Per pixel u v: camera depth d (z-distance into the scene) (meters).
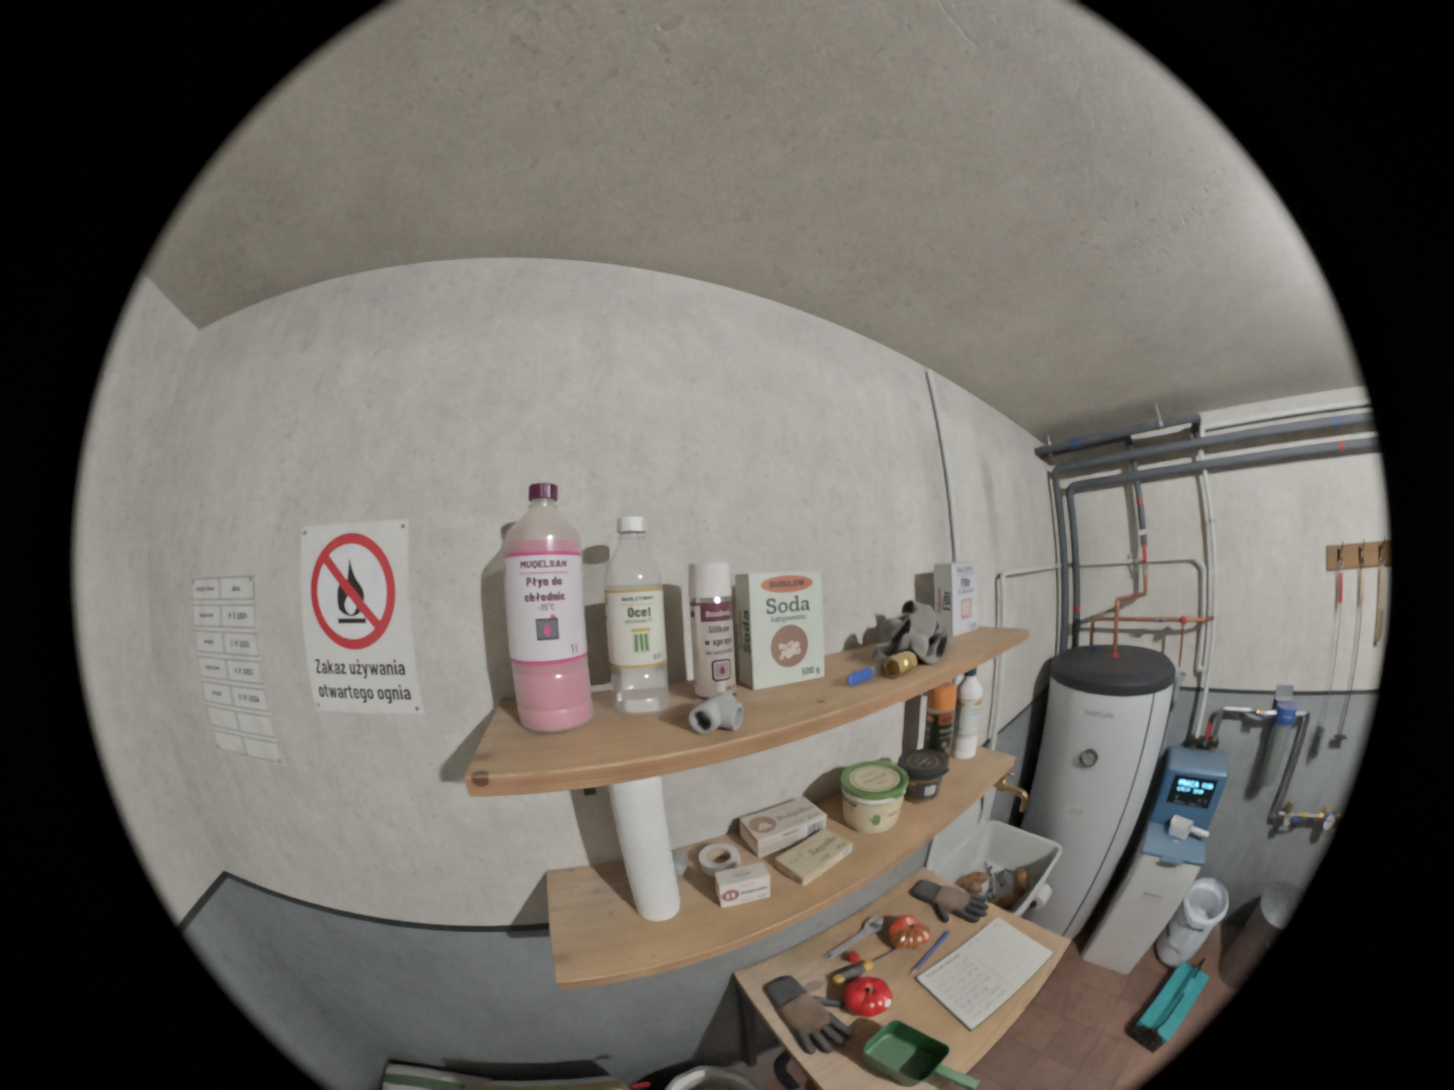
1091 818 0.682
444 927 0.295
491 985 0.296
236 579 0.203
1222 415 0.454
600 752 0.282
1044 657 1.181
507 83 0.105
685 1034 0.442
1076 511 1.228
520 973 0.333
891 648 0.524
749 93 0.185
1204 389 0.431
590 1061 0.315
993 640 0.570
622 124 0.217
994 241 0.364
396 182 0.165
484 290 0.394
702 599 0.413
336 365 0.287
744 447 0.580
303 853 0.192
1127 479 0.920
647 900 0.330
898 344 0.754
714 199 0.368
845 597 0.657
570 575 0.341
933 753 0.603
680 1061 0.415
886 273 0.515
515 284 0.416
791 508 0.613
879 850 0.441
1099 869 0.595
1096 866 0.606
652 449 0.514
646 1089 0.337
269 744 0.208
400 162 0.138
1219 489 0.538
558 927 0.291
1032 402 0.936
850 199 0.354
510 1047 0.244
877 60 0.112
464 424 0.396
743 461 0.578
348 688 0.302
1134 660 0.771
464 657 0.390
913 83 0.131
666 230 0.425
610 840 0.452
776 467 0.604
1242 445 0.390
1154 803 0.593
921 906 0.635
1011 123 0.132
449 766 0.363
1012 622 1.001
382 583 0.340
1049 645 1.214
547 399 0.448
